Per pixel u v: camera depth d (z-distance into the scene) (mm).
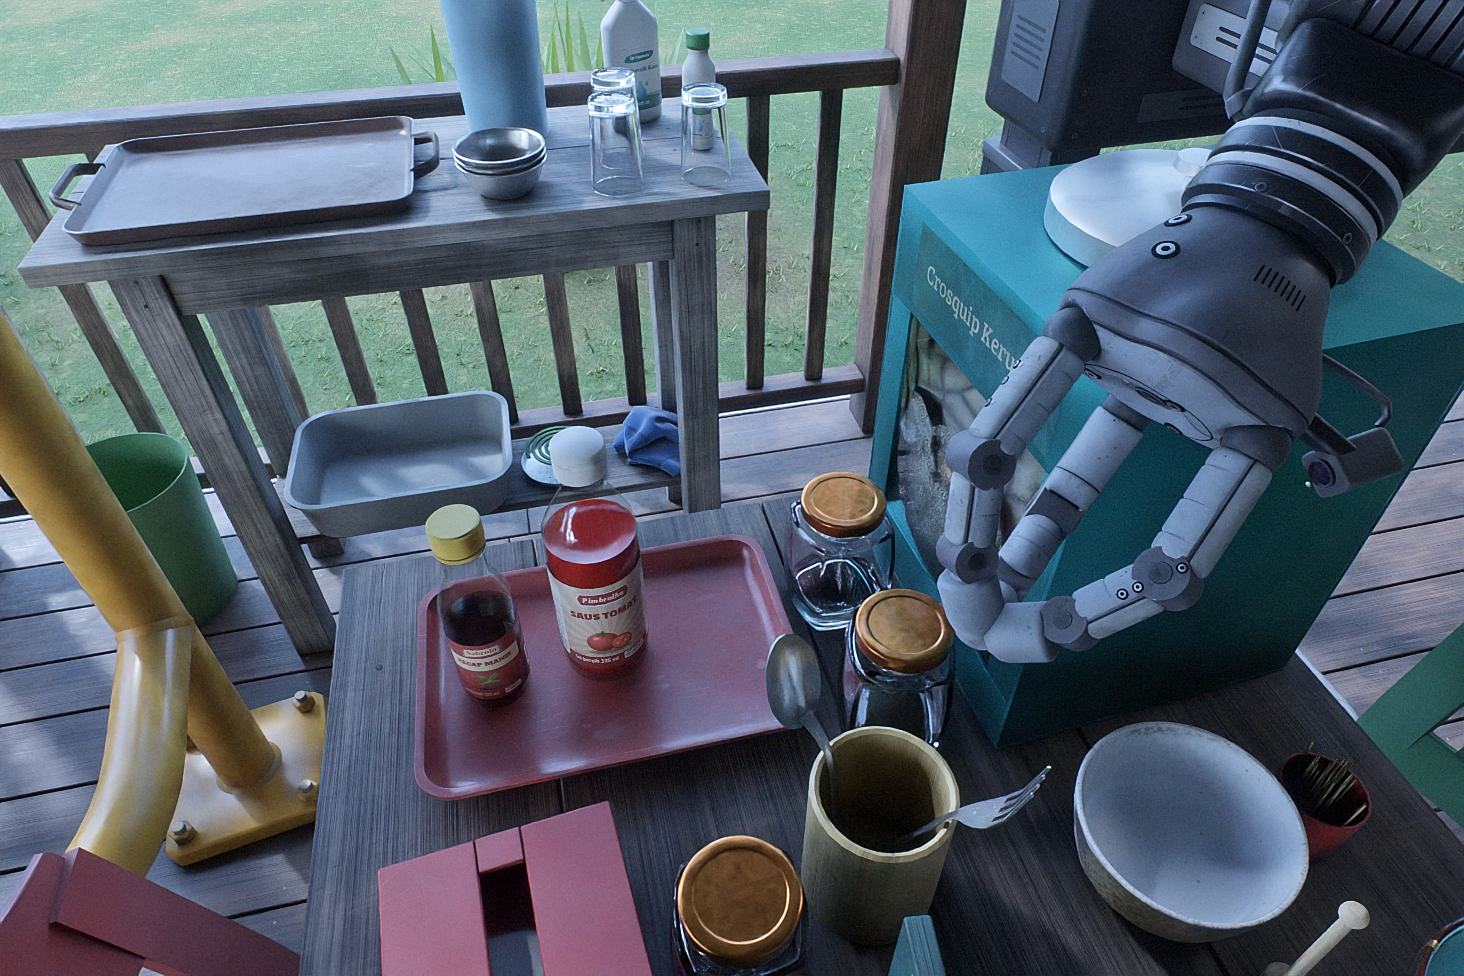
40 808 1389
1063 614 301
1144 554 291
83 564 1050
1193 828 562
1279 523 536
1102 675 593
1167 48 830
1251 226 283
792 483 1946
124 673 1088
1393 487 547
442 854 483
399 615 710
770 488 1934
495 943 478
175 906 593
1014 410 296
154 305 1149
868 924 507
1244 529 529
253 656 1604
